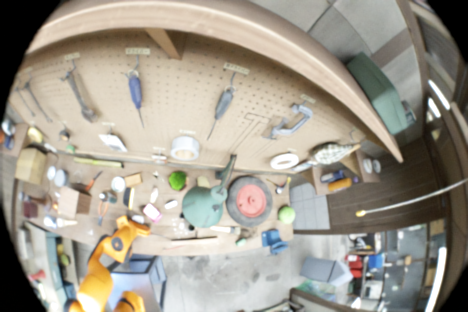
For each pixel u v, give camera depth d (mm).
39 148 329
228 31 69
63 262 401
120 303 341
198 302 1187
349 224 1183
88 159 594
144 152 613
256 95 357
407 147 701
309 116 381
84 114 237
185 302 1125
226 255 1584
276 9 162
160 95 315
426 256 869
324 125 494
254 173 1173
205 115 421
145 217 724
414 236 1361
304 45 96
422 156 560
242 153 713
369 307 1382
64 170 494
